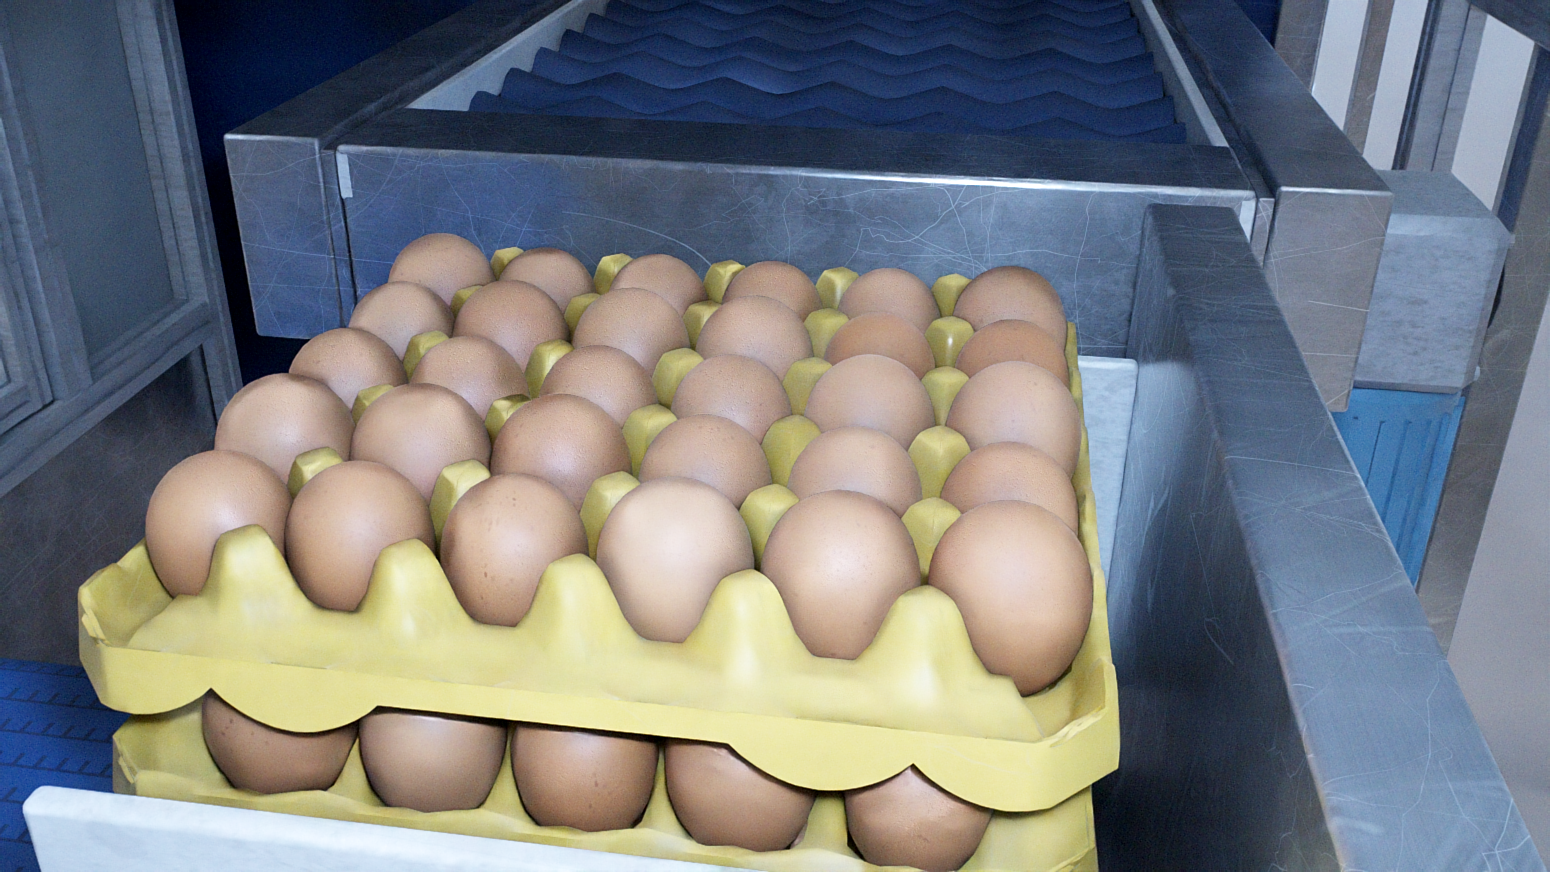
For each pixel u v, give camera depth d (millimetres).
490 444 454
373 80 853
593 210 728
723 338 504
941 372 488
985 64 1044
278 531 410
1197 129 815
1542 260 1336
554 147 733
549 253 567
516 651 377
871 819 376
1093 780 359
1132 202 683
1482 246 715
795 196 708
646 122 780
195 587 403
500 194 732
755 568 408
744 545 389
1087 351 721
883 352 498
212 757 421
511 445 428
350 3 1578
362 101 806
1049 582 363
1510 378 1392
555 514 393
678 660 373
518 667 372
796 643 373
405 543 384
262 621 386
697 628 377
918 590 365
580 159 717
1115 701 358
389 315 523
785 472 447
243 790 398
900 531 381
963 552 370
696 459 421
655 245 731
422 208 742
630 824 402
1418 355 746
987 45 1106
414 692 367
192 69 1643
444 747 390
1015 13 1224
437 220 744
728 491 421
